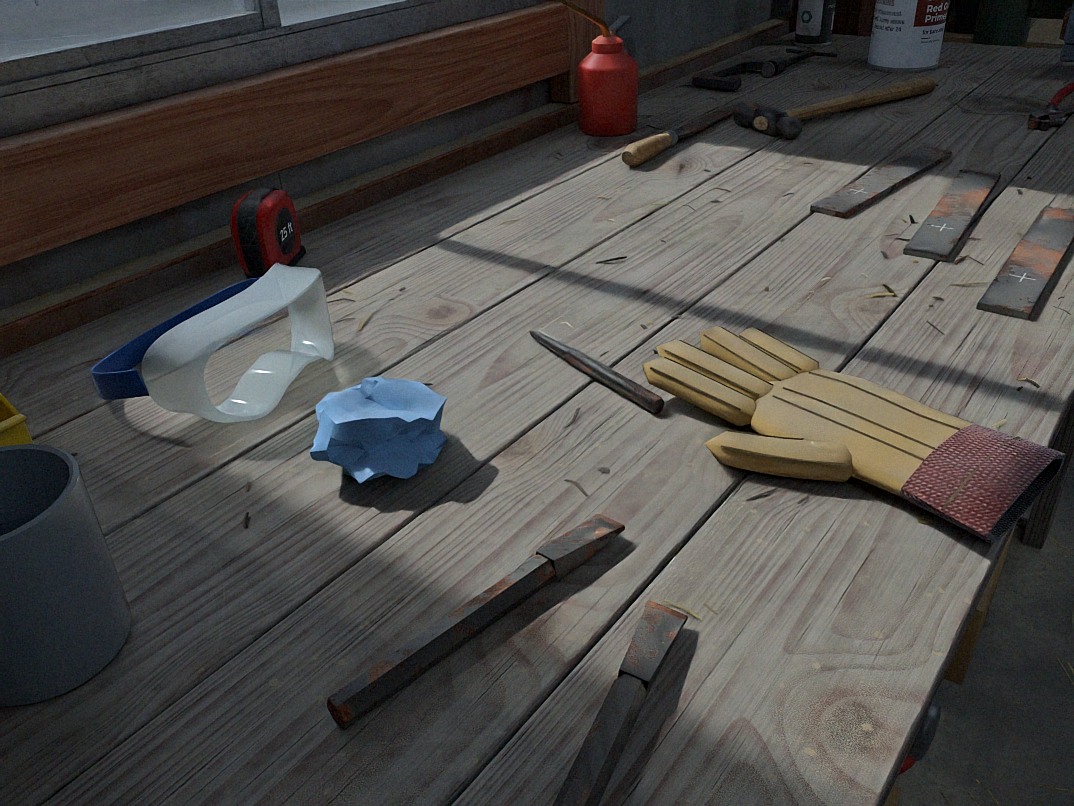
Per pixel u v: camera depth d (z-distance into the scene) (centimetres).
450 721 39.5
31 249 73.0
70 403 64.9
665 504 51.6
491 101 118.3
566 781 35.4
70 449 59.7
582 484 53.6
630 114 116.2
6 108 71.2
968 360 63.7
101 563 42.0
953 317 69.4
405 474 52.7
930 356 64.5
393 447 52.9
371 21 97.6
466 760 37.7
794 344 67.0
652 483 53.4
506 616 44.7
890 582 45.4
